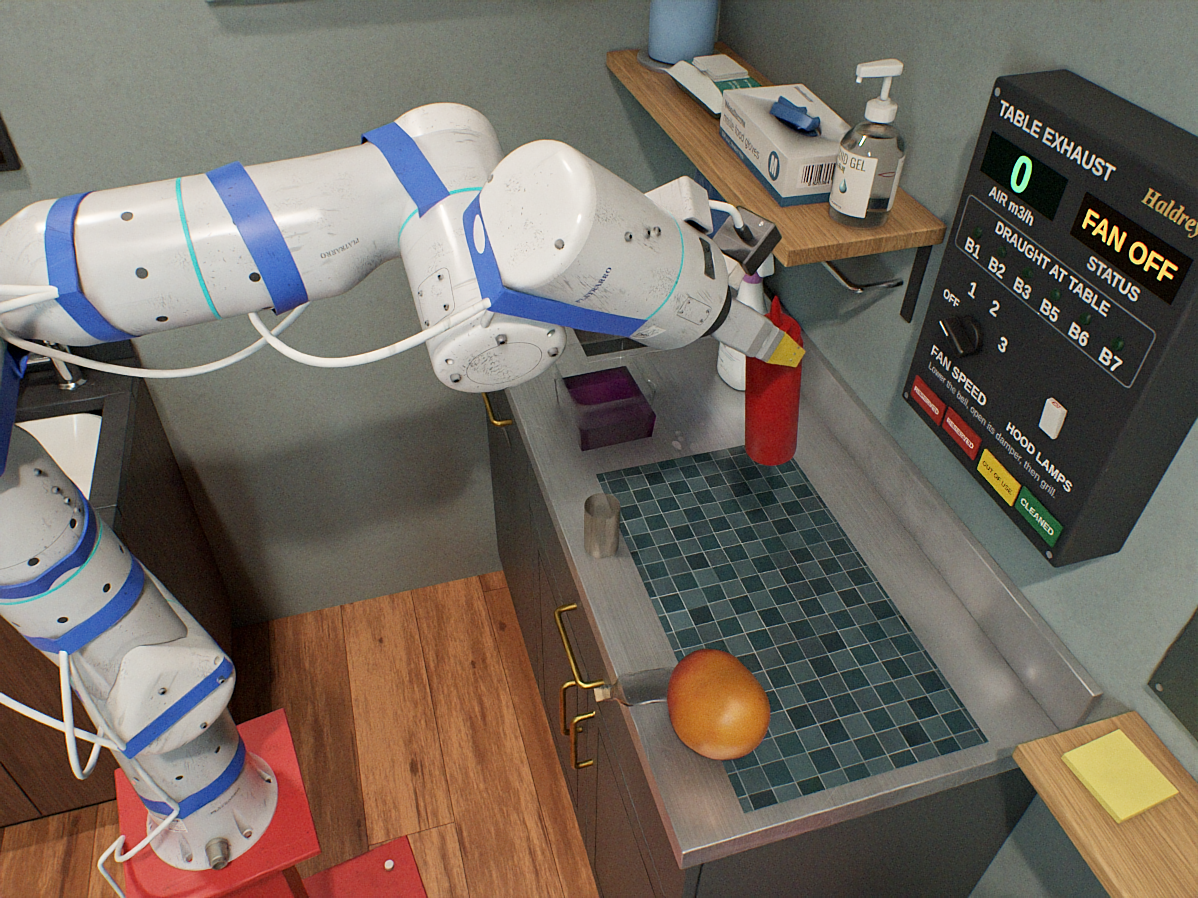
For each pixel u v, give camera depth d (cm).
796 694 111.5
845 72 129.2
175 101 148.1
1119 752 93.0
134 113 147.5
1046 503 93.2
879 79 121.7
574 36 159.7
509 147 169.2
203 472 196.1
